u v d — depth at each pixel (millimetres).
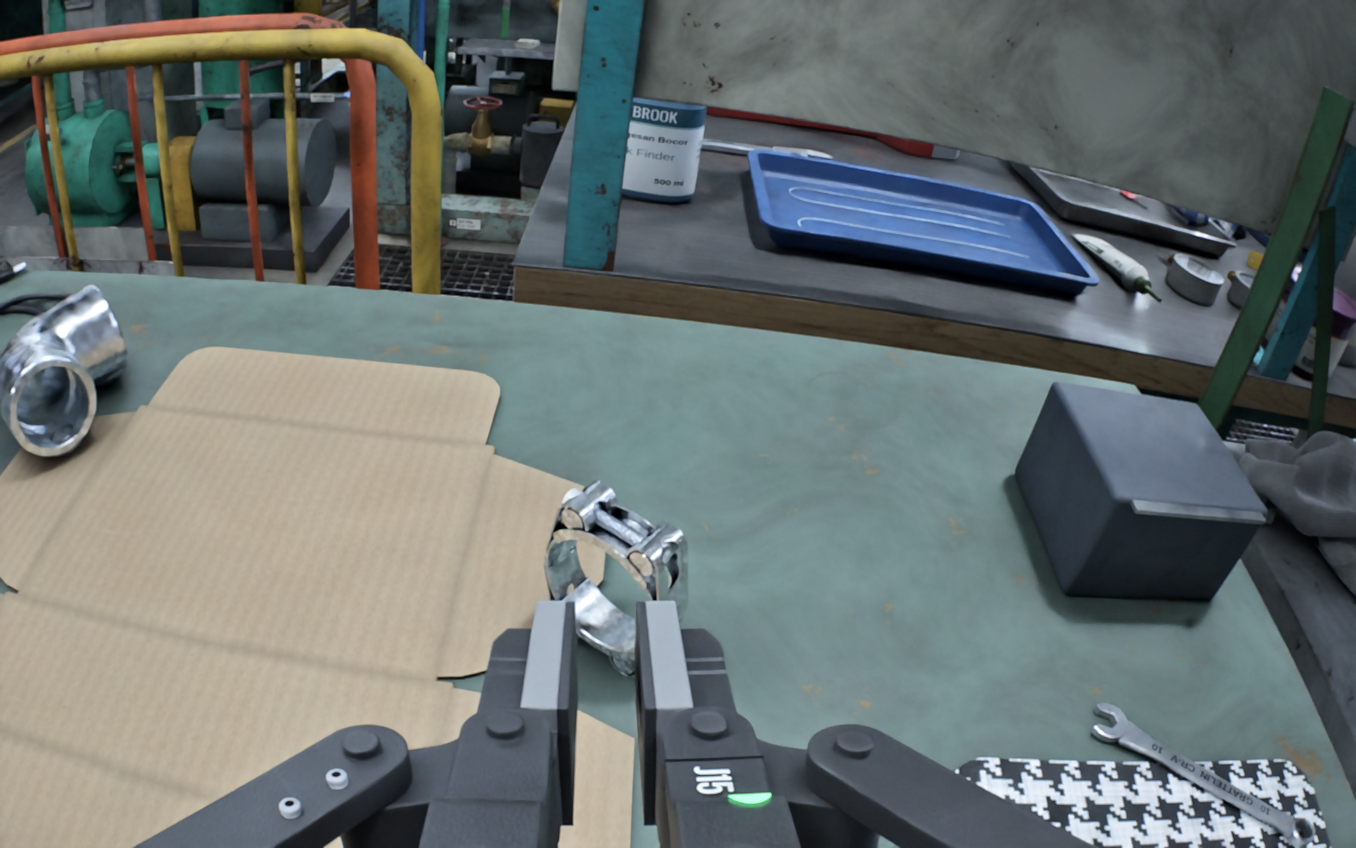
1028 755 365
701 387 569
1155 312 794
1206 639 435
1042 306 751
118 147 2183
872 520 486
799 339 635
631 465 498
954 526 491
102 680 320
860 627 421
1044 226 874
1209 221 1020
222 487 431
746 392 571
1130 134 604
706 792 97
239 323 563
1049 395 496
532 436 507
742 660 397
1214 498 419
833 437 544
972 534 487
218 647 351
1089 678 406
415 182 832
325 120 2259
